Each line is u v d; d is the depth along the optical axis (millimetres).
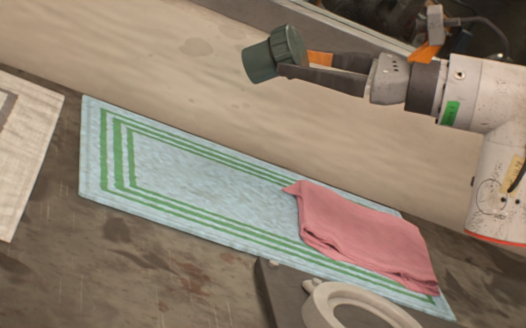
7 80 1350
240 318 1067
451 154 1547
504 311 1391
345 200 1463
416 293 1306
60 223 1079
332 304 1124
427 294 1315
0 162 1138
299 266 1226
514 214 1154
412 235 1423
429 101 1168
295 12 1494
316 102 1487
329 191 1450
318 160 1523
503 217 1156
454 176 1562
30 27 1391
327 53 1232
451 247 1520
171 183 1277
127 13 1401
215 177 1355
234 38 1434
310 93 1480
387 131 1519
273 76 1208
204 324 1025
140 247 1108
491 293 1428
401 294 1283
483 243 1596
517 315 1398
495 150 1161
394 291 1282
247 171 1423
